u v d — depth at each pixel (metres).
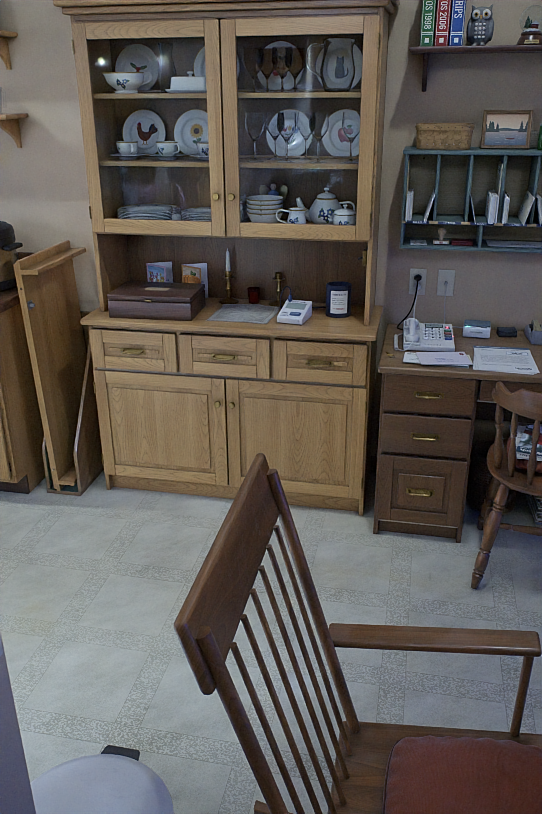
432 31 2.645
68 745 2.108
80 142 3.247
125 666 2.395
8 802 0.894
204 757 2.067
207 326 2.983
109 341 3.113
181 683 2.325
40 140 3.279
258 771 1.095
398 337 3.087
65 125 3.230
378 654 2.437
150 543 3.040
